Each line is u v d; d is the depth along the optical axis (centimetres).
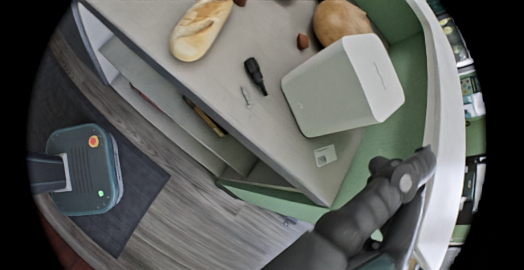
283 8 38.4
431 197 17.3
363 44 23.5
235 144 77.7
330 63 24.2
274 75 35.2
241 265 118.5
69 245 74.7
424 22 34.1
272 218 130.5
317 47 40.5
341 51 22.0
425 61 37.7
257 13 35.6
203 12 26.2
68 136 67.6
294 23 38.9
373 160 12.9
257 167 75.4
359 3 52.3
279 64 36.0
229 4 29.0
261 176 67.4
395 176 7.4
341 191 39.3
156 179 105.4
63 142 66.0
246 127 32.2
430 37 30.8
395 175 7.4
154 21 27.7
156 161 107.0
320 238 7.1
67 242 74.4
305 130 34.0
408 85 39.9
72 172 67.1
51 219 71.3
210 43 28.2
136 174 101.1
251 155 79.7
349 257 6.9
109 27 26.6
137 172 101.5
